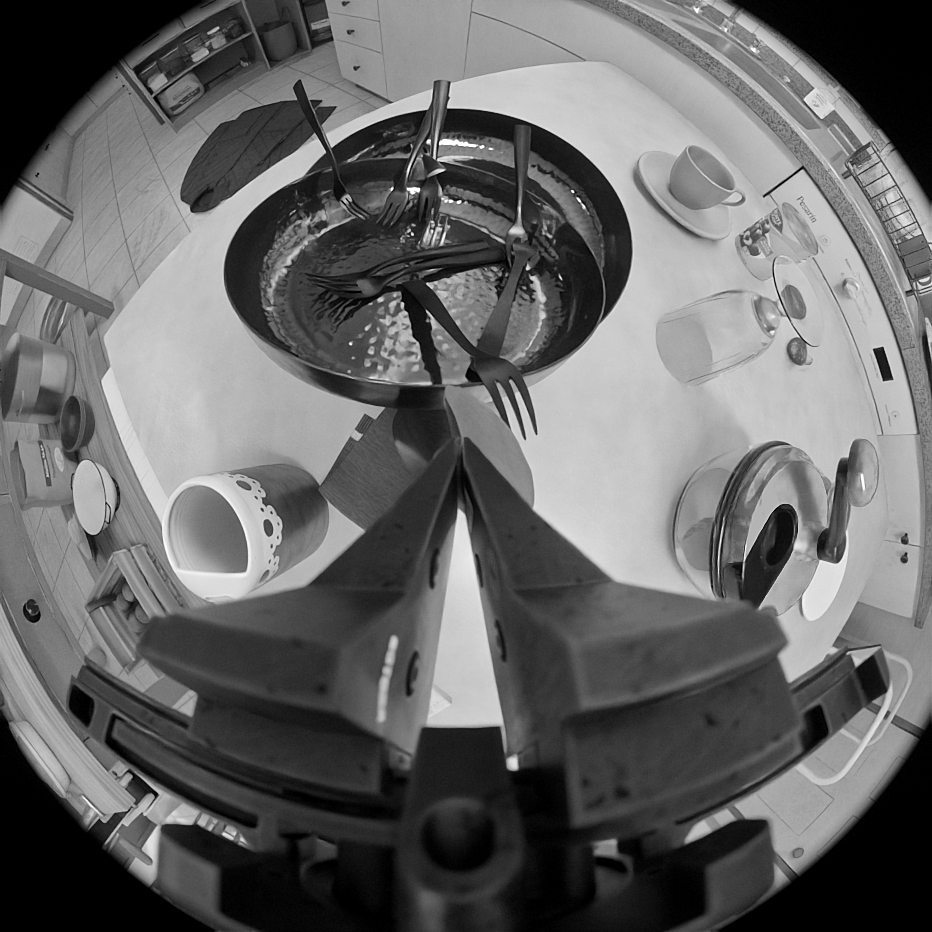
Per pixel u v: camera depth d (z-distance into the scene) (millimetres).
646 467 293
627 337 290
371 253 233
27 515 850
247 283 181
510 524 60
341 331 203
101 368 921
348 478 267
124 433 254
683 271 295
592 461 288
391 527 60
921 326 211
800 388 313
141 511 776
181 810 935
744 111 229
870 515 342
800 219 205
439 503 67
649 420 292
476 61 517
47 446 581
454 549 281
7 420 414
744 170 340
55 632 242
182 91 640
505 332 212
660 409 293
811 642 330
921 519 286
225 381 263
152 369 254
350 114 986
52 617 252
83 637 904
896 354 257
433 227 260
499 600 55
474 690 284
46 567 873
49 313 735
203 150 905
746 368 303
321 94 965
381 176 234
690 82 255
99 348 915
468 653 283
